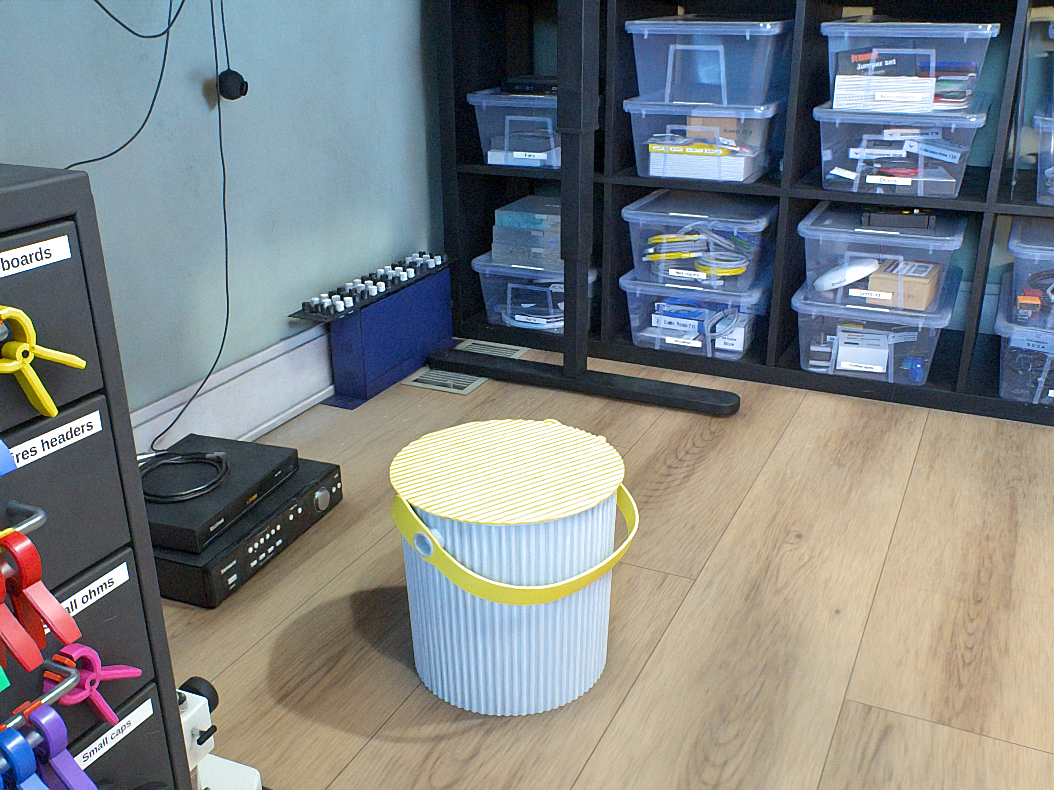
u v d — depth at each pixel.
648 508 1.593
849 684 1.194
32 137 1.364
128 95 1.497
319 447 1.812
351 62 1.966
